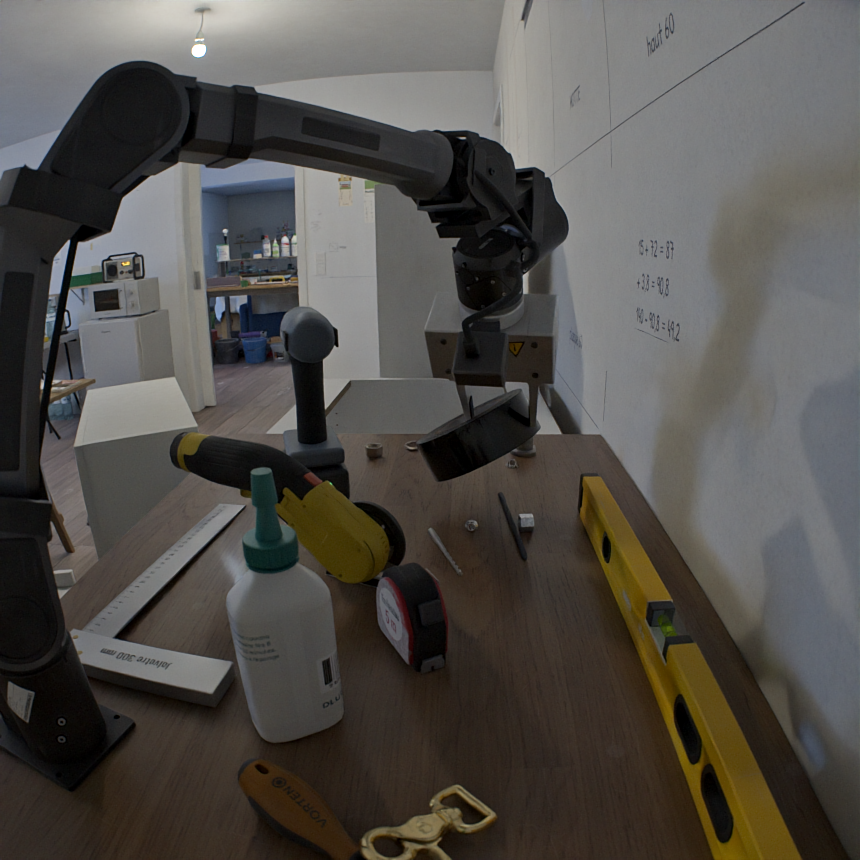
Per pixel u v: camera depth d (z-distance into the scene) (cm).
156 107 26.2
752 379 43.8
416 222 153.3
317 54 323.4
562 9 108.3
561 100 122.5
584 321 112.0
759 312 42.0
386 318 161.9
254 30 266.8
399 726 38.2
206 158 32.6
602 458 87.2
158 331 416.4
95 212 25.7
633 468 79.5
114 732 34.9
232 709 39.2
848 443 30.3
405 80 377.9
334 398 139.5
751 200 41.2
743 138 40.6
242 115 31.1
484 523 67.9
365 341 440.0
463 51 328.6
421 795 32.3
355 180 403.2
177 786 31.7
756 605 41.8
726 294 48.1
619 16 68.7
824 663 30.9
